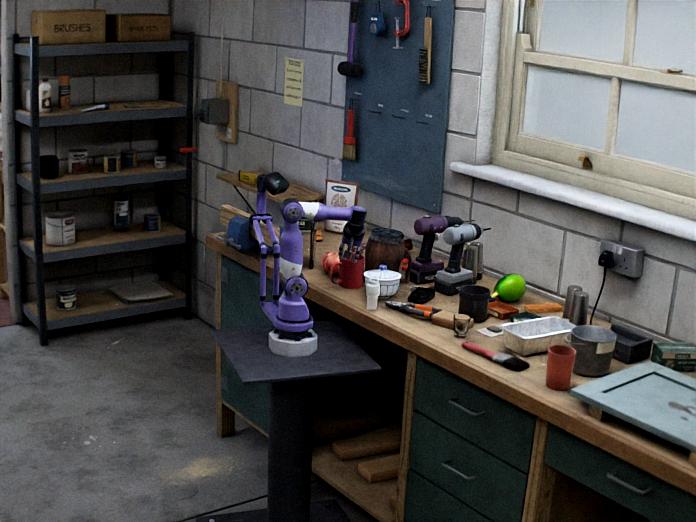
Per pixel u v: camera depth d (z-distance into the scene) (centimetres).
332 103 395.2
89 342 483.9
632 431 216.0
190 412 412.7
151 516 328.4
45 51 433.7
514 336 259.5
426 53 335.2
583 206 287.3
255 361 279.4
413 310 285.6
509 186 312.5
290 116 422.9
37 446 371.2
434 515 279.8
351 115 376.5
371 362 283.3
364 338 354.6
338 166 398.0
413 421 281.9
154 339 493.6
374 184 376.9
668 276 269.7
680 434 203.9
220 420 389.0
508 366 251.0
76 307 495.9
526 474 245.8
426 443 278.2
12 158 475.8
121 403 416.6
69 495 337.0
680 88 268.9
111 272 530.2
